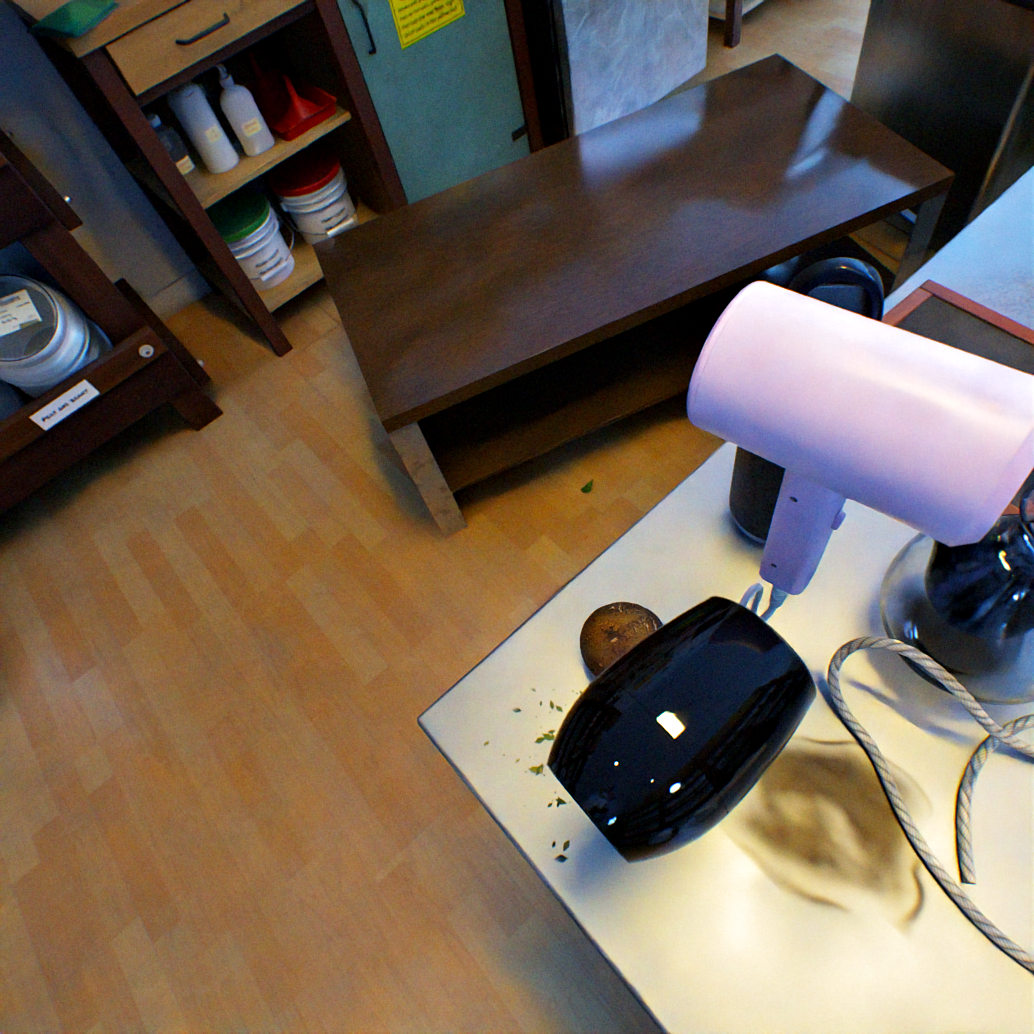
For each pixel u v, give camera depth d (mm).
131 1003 1229
